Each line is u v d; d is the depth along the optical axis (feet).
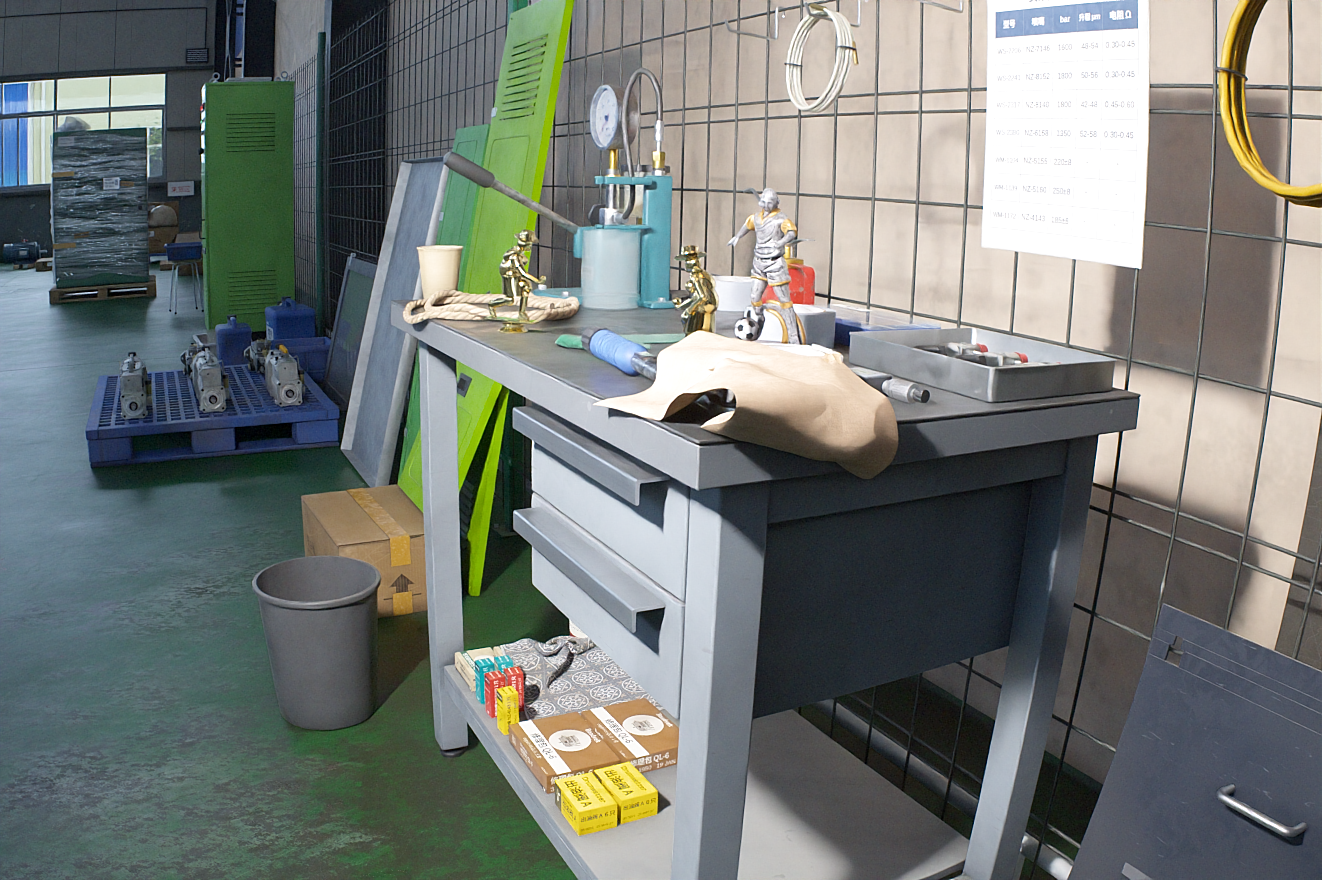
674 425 2.714
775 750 4.899
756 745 4.949
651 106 9.777
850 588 3.256
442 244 10.299
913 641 3.450
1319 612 3.033
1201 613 4.773
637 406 2.877
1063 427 3.169
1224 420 4.595
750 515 2.801
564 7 7.578
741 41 8.261
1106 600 5.386
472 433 7.930
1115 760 3.481
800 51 4.783
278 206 20.675
